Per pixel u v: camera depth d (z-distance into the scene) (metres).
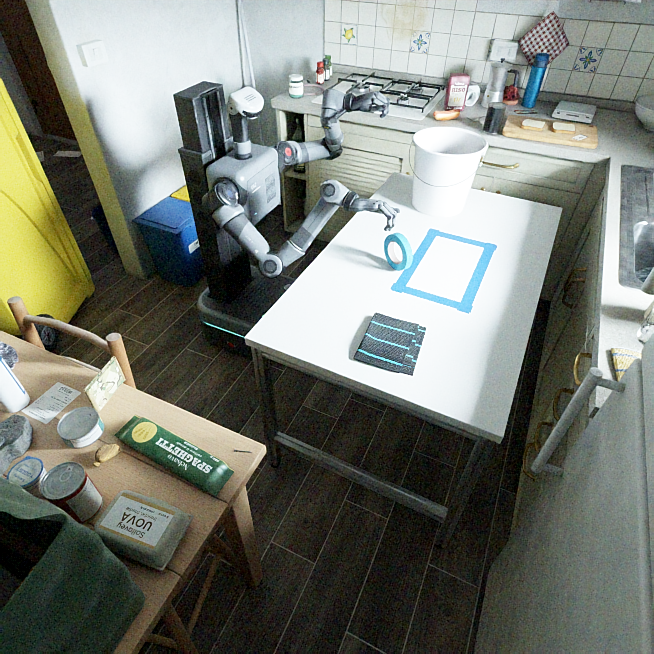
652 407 0.677
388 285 1.512
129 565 0.850
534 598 0.938
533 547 1.067
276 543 1.617
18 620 0.528
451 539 1.631
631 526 0.621
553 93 2.312
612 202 1.580
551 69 2.262
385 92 2.303
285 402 2.062
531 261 1.618
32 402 1.117
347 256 1.632
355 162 2.399
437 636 1.421
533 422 1.767
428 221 1.812
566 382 1.432
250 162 1.706
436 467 1.835
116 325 2.420
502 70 2.149
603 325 1.128
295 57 2.772
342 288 1.499
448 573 1.552
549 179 2.038
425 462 1.850
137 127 2.328
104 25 2.007
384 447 1.898
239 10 2.698
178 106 1.620
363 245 1.684
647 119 2.001
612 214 1.521
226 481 0.955
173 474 0.981
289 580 1.530
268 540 1.623
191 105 1.593
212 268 2.076
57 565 0.563
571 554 0.810
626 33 2.068
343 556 1.586
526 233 1.752
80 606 0.626
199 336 2.365
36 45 3.678
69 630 0.624
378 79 2.606
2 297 1.972
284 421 1.988
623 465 0.712
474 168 1.722
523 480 1.603
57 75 1.999
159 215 2.468
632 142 1.960
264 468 1.825
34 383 1.160
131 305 2.538
